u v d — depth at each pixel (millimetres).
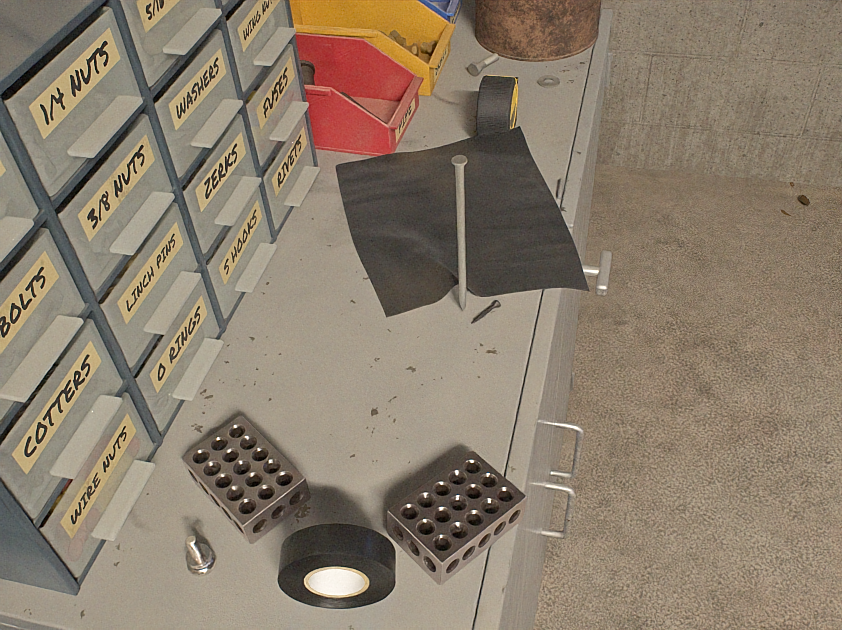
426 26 984
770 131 2144
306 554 465
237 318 698
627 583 1458
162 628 510
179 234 591
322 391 637
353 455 593
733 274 1994
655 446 1658
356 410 622
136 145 523
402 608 511
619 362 1818
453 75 963
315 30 905
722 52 2028
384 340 671
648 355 1828
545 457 860
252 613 514
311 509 564
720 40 2008
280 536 550
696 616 1410
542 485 884
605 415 1719
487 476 546
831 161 2163
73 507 510
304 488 556
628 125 2232
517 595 673
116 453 549
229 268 677
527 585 852
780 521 1526
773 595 1428
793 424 1677
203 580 531
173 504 572
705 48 2031
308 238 768
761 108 2106
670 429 1685
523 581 747
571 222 766
